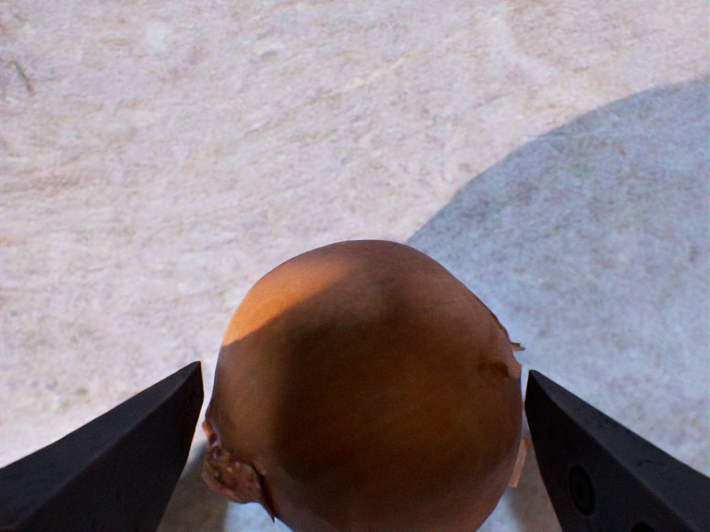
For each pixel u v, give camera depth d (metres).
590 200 0.187
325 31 0.207
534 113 0.196
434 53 0.204
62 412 0.168
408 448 0.095
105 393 0.170
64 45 0.206
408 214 0.186
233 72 0.202
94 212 0.187
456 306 0.109
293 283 0.111
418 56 0.204
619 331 0.174
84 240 0.184
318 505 0.098
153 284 0.179
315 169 0.191
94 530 0.085
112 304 0.178
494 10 0.209
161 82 0.201
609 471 0.088
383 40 0.206
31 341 0.174
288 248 0.183
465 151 0.192
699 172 0.189
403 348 0.098
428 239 0.183
